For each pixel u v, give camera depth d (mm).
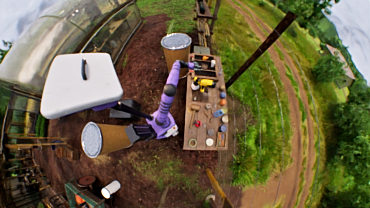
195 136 965
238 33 2606
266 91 1886
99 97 168
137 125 640
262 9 4918
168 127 947
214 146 934
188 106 1043
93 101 156
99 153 837
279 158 1469
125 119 1782
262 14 3878
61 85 106
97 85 178
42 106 61
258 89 1953
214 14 1110
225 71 2076
